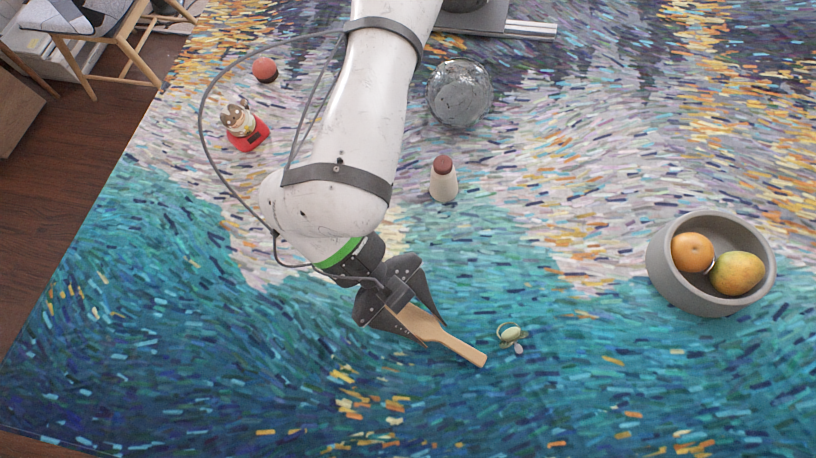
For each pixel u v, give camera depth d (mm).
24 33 2192
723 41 1020
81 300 889
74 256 931
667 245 761
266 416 770
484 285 832
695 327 771
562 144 944
